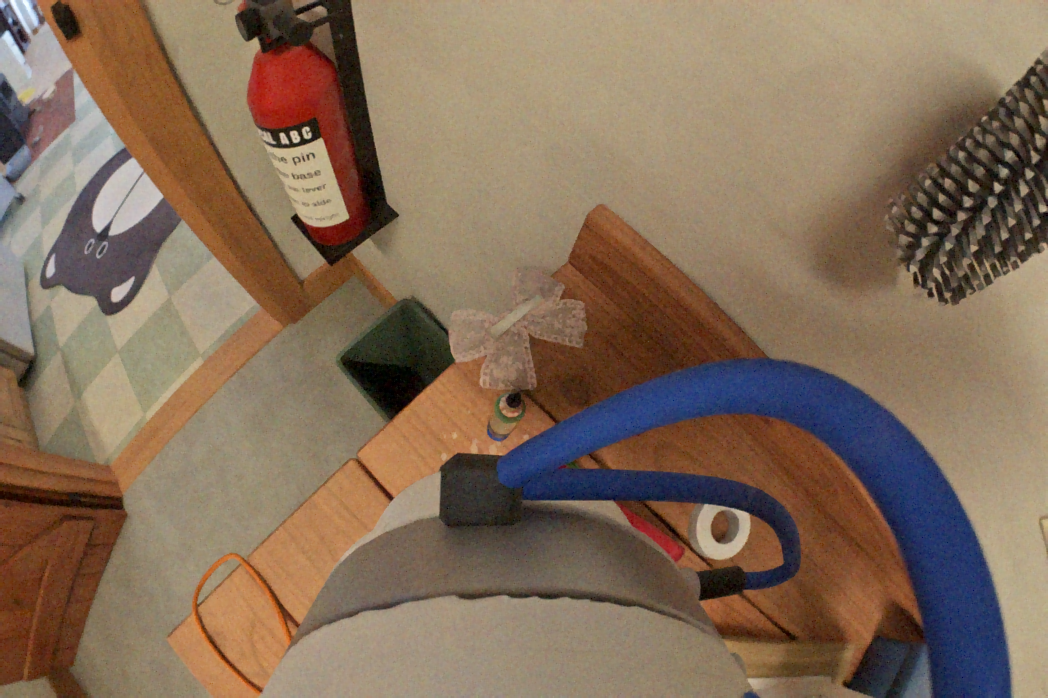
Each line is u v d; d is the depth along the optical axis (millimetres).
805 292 211
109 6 219
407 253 734
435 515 61
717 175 207
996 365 120
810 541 290
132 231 1186
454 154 390
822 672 230
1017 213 57
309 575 240
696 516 279
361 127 490
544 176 320
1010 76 52
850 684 235
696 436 312
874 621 264
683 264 277
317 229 544
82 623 650
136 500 892
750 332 269
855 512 256
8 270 858
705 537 269
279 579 235
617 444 302
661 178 239
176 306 1126
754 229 212
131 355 1041
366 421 1106
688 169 219
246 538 935
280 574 236
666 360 331
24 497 476
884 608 270
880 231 148
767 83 146
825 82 124
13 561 381
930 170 85
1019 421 115
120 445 936
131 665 674
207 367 1076
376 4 284
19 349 814
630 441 304
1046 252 73
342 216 533
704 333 278
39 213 1143
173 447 977
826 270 189
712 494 63
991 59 55
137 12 263
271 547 242
